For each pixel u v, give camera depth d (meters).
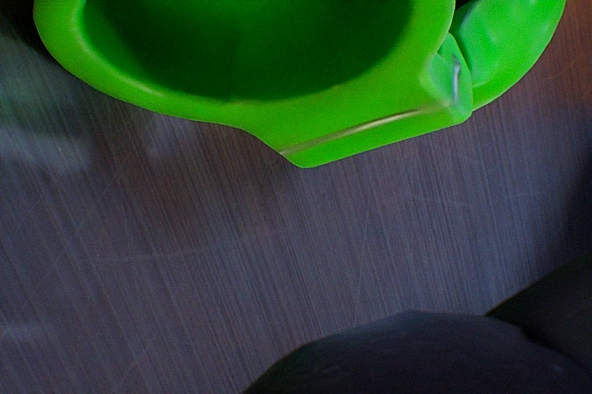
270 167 0.321
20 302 0.237
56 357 0.247
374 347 0.056
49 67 0.241
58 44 0.233
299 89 0.251
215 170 0.297
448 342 0.056
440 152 0.427
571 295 0.059
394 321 0.060
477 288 0.467
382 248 0.387
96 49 0.237
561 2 0.286
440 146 0.426
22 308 0.238
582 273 0.061
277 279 0.327
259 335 0.320
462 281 0.452
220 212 0.300
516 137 0.500
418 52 0.239
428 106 0.252
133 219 0.268
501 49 0.277
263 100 0.252
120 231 0.265
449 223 0.437
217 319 0.301
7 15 0.230
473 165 0.456
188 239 0.288
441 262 0.432
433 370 0.055
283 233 0.329
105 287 0.261
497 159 0.480
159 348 0.280
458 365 0.055
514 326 0.059
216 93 0.251
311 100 0.250
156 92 0.248
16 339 0.237
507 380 0.054
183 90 0.250
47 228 0.243
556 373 0.055
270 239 0.323
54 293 0.246
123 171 0.264
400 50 0.239
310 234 0.343
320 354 0.058
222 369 0.305
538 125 0.525
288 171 0.330
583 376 0.056
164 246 0.280
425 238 0.418
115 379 0.265
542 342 0.057
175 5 0.253
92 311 0.257
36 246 0.240
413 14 0.231
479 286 0.468
